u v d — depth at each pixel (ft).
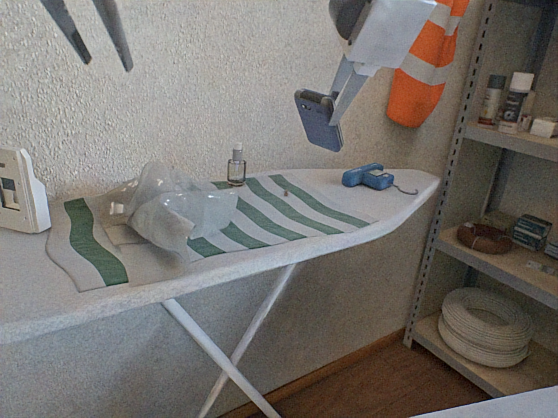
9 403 3.060
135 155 2.939
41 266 1.874
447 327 5.524
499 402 2.075
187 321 2.550
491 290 6.221
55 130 2.599
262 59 3.236
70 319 1.633
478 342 5.156
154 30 2.720
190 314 3.726
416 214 5.206
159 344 3.649
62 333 3.101
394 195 3.084
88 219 2.323
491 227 5.317
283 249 2.204
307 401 4.919
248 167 3.519
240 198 2.782
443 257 5.992
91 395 3.438
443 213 5.107
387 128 4.335
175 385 3.927
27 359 3.019
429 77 3.866
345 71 1.693
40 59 2.426
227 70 3.105
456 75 4.675
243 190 2.919
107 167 2.859
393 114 4.112
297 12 3.264
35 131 2.540
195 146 3.175
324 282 4.647
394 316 5.796
